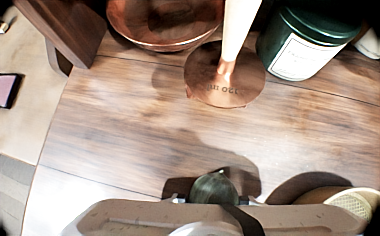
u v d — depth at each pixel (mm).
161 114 247
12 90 306
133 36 264
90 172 230
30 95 313
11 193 1101
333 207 120
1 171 1147
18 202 1082
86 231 101
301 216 116
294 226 104
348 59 249
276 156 224
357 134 225
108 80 265
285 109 240
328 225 100
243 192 215
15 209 1069
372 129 225
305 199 193
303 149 224
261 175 219
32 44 348
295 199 209
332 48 175
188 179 222
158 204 146
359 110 233
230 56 115
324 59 197
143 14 287
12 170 1146
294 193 211
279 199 210
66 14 201
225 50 112
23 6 151
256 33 275
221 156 228
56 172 232
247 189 215
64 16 199
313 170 216
